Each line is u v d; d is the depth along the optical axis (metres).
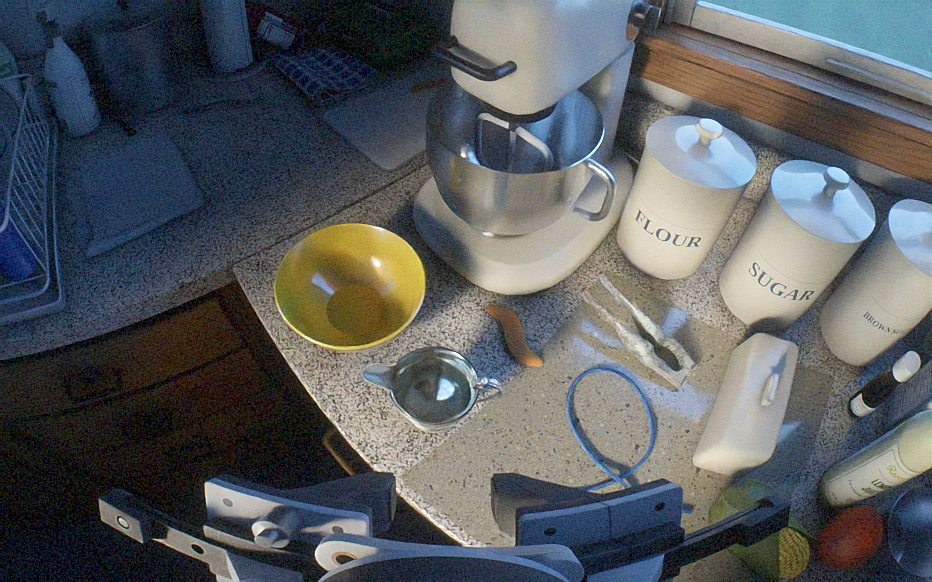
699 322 0.343
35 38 0.593
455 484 0.198
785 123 0.479
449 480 0.201
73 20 0.655
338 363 0.308
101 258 0.346
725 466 0.162
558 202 0.375
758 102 0.507
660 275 0.407
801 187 0.323
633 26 0.479
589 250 0.437
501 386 0.234
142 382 0.316
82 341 0.264
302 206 0.511
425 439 0.241
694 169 0.374
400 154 0.629
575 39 0.363
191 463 0.373
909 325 0.173
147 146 0.550
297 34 0.927
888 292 0.208
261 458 0.512
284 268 0.352
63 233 0.354
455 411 0.256
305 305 0.349
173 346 0.356
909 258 0.199
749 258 0.341
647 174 0.416
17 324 0.196
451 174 0.386
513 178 0.354
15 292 0.231
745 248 0.355
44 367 0.203
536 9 0.335
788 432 0.177
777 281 0.298
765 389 0.209
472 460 0.222
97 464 0.209
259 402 0.485
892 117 0.345
